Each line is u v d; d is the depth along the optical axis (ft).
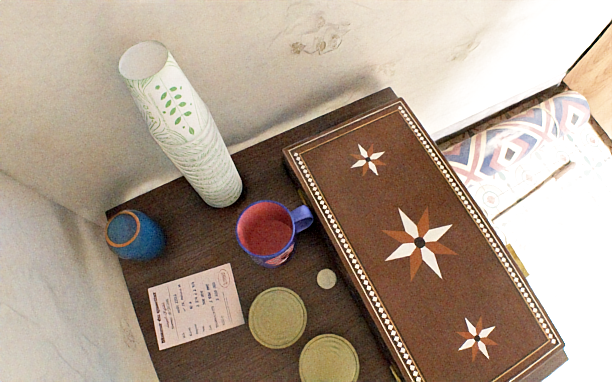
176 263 1.928
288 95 2.035
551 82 4.262
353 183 1.852
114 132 1.617
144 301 1.852
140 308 1.838
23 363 1.089
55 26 1.043
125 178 1.972
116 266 2.247
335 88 2.203
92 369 1.482
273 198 2.070
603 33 3.641
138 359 1.949
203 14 1.307
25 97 1.202
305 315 1.743
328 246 1.887
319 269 1.920
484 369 1.523
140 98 1.112
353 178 1.863
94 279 1.889
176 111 1.203
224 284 1.884
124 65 1.078
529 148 3.822
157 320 1.812
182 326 1.803
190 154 1.440
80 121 1.451
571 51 3.692
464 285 1.662
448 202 1.815
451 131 4.042
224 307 1.840
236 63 1.623
